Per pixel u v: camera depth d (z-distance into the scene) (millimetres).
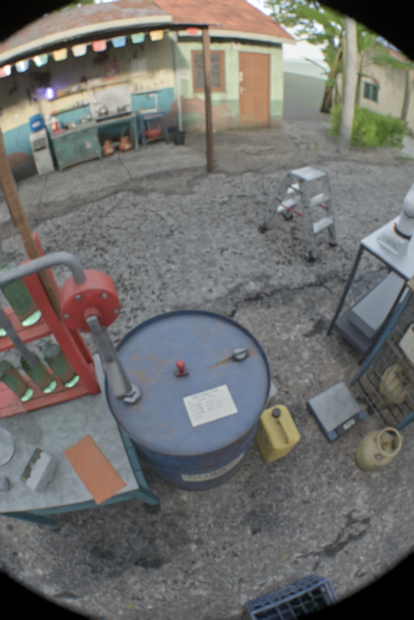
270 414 1463
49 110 4224
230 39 4277
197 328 1158
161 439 868
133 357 1079
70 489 819
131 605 915
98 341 633
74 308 590
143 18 3351
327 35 4619
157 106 5070
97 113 4708
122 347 1111
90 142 4649
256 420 900
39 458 803
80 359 914
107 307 625
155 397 969
